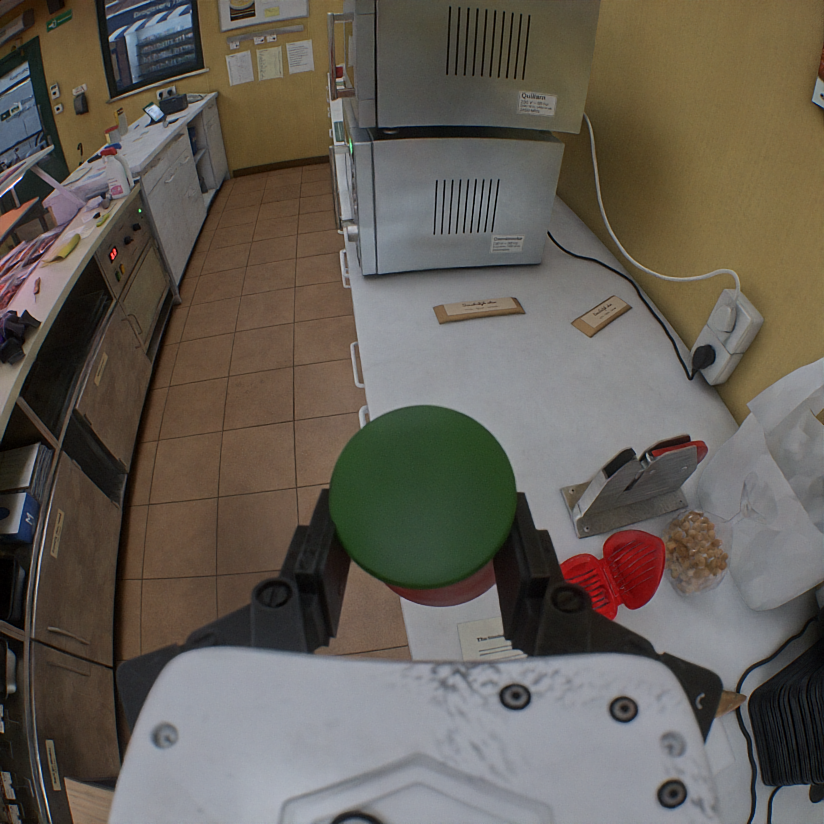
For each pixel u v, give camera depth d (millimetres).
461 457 125
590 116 926
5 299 1231
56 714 661
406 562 117
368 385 717
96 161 1789
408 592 184
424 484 123
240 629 93
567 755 50
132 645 1175
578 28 509
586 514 571
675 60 562
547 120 662
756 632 452
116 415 1436
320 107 3148
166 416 1787
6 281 1338
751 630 455
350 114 792
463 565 116
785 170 437
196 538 1452
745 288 610
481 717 58
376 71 556
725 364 657
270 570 1402
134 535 1434
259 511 1535
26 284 1122
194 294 2337
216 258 2575
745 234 575
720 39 425
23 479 889
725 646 447
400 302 850
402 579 116
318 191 3172
